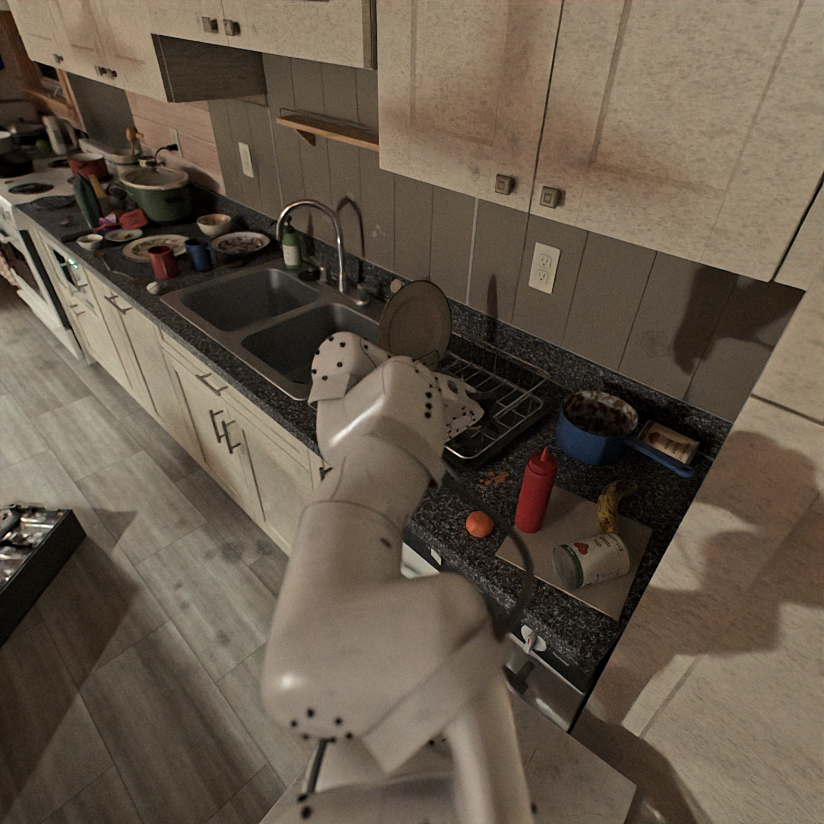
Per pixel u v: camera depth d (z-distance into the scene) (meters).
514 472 1.152
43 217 2.312
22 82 3.506
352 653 0.292
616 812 0.767
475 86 0.856
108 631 1.802
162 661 1.725
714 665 0.682
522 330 1.435
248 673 1.699
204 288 1.818
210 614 1.854
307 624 0.310
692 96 0.657
